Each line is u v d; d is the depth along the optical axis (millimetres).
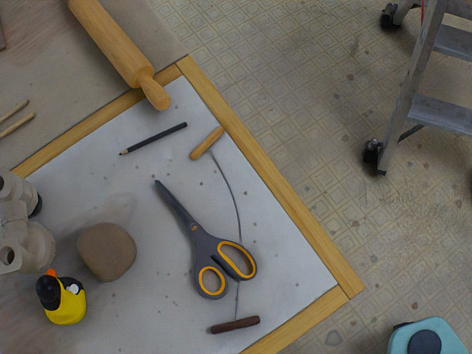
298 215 664
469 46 1093
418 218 1482
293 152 1580
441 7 1003
